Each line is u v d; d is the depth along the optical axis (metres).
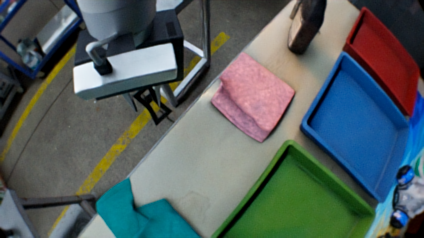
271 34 0.595
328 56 0.577
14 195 0.564
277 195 0.469
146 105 0.379
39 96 1.613
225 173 0.490
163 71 0.163
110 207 0.461
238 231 0.447
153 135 1.505
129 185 0.481
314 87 0.548
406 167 0.413
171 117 1.539
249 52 0.577
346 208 0.449
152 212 0.459
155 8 0.190
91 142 1.491
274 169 0.487
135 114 1.549
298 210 0.456
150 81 0.176
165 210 0.448
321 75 0.558
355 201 0.414
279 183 0.477
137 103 1.572
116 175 1.424
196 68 1.490
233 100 0.500
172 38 0.216
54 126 1.528
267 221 0.452
